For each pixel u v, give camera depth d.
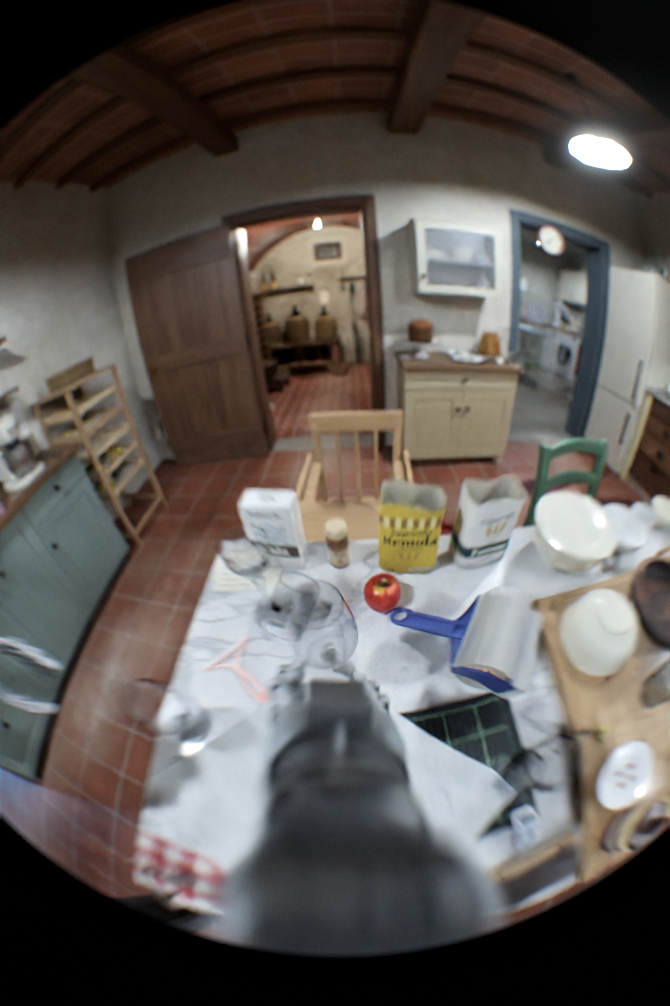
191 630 0.473
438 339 2.169
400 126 1.090
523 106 0.570
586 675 0.293
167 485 2.467
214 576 0.584
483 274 1.817
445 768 0.254
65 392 1.173
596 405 2.178
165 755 0.265
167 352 2.117
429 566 0.542
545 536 0.474
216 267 1.801
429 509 0.552
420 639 0.443
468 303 1.982
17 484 0.876
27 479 0.909
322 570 0.588
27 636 0.726
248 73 0.477
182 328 2.029
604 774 0.133
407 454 1.087
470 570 0.548
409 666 0.405
